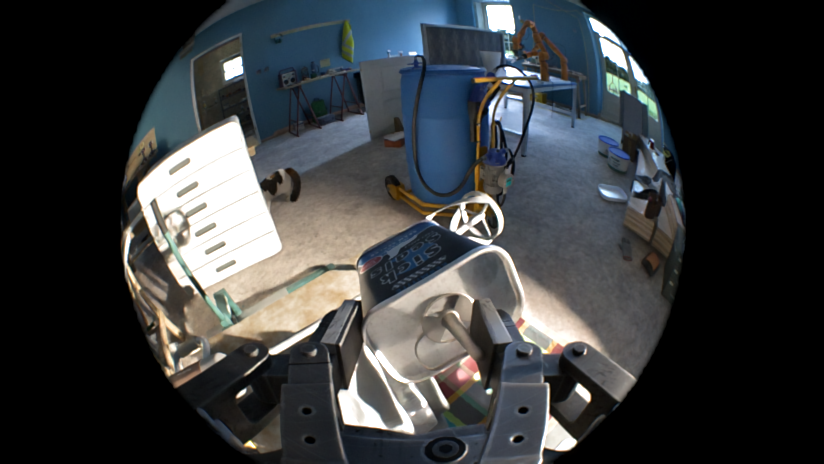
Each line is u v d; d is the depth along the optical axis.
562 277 1.215
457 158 1.447
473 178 1.551
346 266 0.618
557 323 1.011
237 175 1.255
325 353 0.072
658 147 2.741
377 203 1.953
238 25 2.490
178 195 1.058
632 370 0.605
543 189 1.896
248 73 3.157
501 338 0.079
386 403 0.328
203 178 1.121
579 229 1.484
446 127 1.346
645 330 0.755
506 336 0.079
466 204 1.666
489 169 1.365
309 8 3.125
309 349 0.071
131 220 1.320
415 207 1.734
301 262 1.526
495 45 3.278
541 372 0.057
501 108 3.952
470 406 0.333
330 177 2.397
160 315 0.849
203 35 2.028
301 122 3.997
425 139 1.430
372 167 2.459
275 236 1.542
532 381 0.054
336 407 0.052
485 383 0.079
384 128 3.085
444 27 2.625
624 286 1.050
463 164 1.472
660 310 0.772
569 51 3.397
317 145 3.214
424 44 2.566
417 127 1.419
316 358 0.069
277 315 0.511
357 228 1.739
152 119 2.114
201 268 1.298
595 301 1.043
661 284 0.918
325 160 2.754
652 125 2.670
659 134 2.547
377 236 1.654
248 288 1.375
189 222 1.152
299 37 3.363
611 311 0.963
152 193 0.907
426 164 1.520
